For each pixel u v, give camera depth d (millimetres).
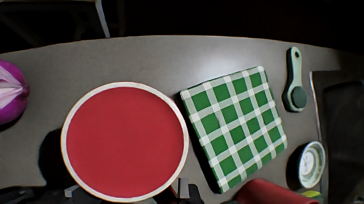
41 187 141
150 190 92
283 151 255
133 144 94
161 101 100
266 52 264
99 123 88
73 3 297
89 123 87
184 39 216
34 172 141
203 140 199
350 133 499
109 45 183
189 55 216
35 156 144
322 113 304
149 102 99
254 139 227
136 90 96
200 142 197
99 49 179
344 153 523
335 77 344
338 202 335
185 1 1245
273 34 1547
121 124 93
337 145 552
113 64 183
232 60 238
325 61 337
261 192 189
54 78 159
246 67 245
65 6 304
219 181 198
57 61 161
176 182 193
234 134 217
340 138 539
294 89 256
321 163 267
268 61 263
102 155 87
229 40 240
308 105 291
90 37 983
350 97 489
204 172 206
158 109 100
